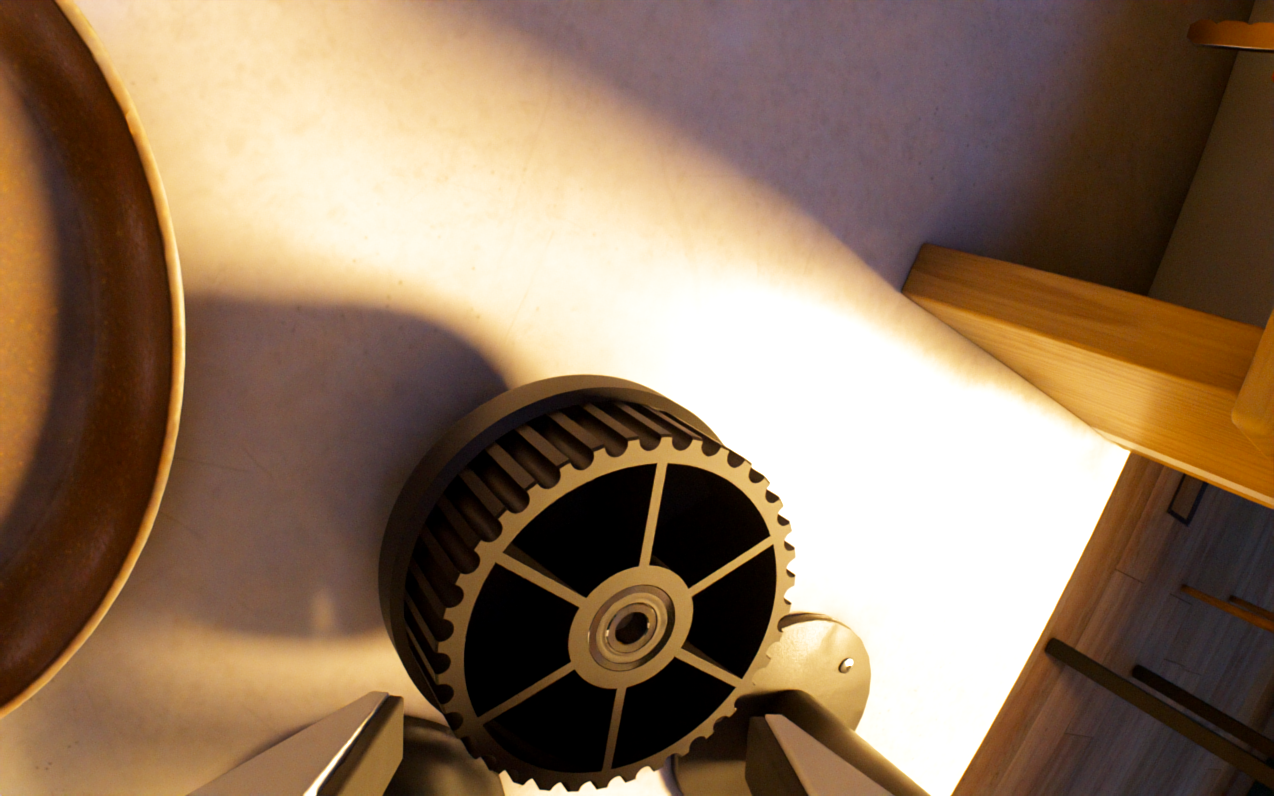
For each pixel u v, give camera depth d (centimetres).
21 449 18.9
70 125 17.3
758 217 27.5
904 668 37.5
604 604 19.7
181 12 18.5
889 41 28.0
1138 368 23.3
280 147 20.5
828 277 29.5
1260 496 32.5
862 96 28.1
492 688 19.6
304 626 24.2
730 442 29.4
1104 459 40.7
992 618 39.7
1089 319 24.8
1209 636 271.6
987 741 216.1
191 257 20.3
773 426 30.1
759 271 28.1
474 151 22.9
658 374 27.4
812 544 32.5
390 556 20.1
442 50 21.7
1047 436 37.8
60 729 21.4
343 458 23.5
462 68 22.1
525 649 20.5
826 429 31.3
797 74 26.7
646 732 22.5
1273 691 330.3
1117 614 231.1
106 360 19.2
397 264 22.8
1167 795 299.6
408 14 21.0
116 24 17.9
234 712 23.8
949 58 29.4
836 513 32.7
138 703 22.4
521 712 22.6
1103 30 32.9
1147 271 38.4
